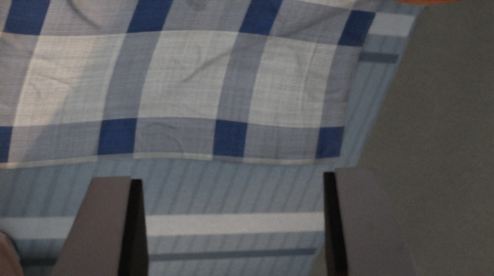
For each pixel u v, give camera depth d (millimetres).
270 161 549
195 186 537
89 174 507
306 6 520
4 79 466
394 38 553
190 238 550
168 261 550
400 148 658
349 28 535
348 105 559
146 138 511
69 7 466
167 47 496
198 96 514
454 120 633
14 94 471
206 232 552
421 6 555
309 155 558
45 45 469
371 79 558
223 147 532
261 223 566
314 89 541
